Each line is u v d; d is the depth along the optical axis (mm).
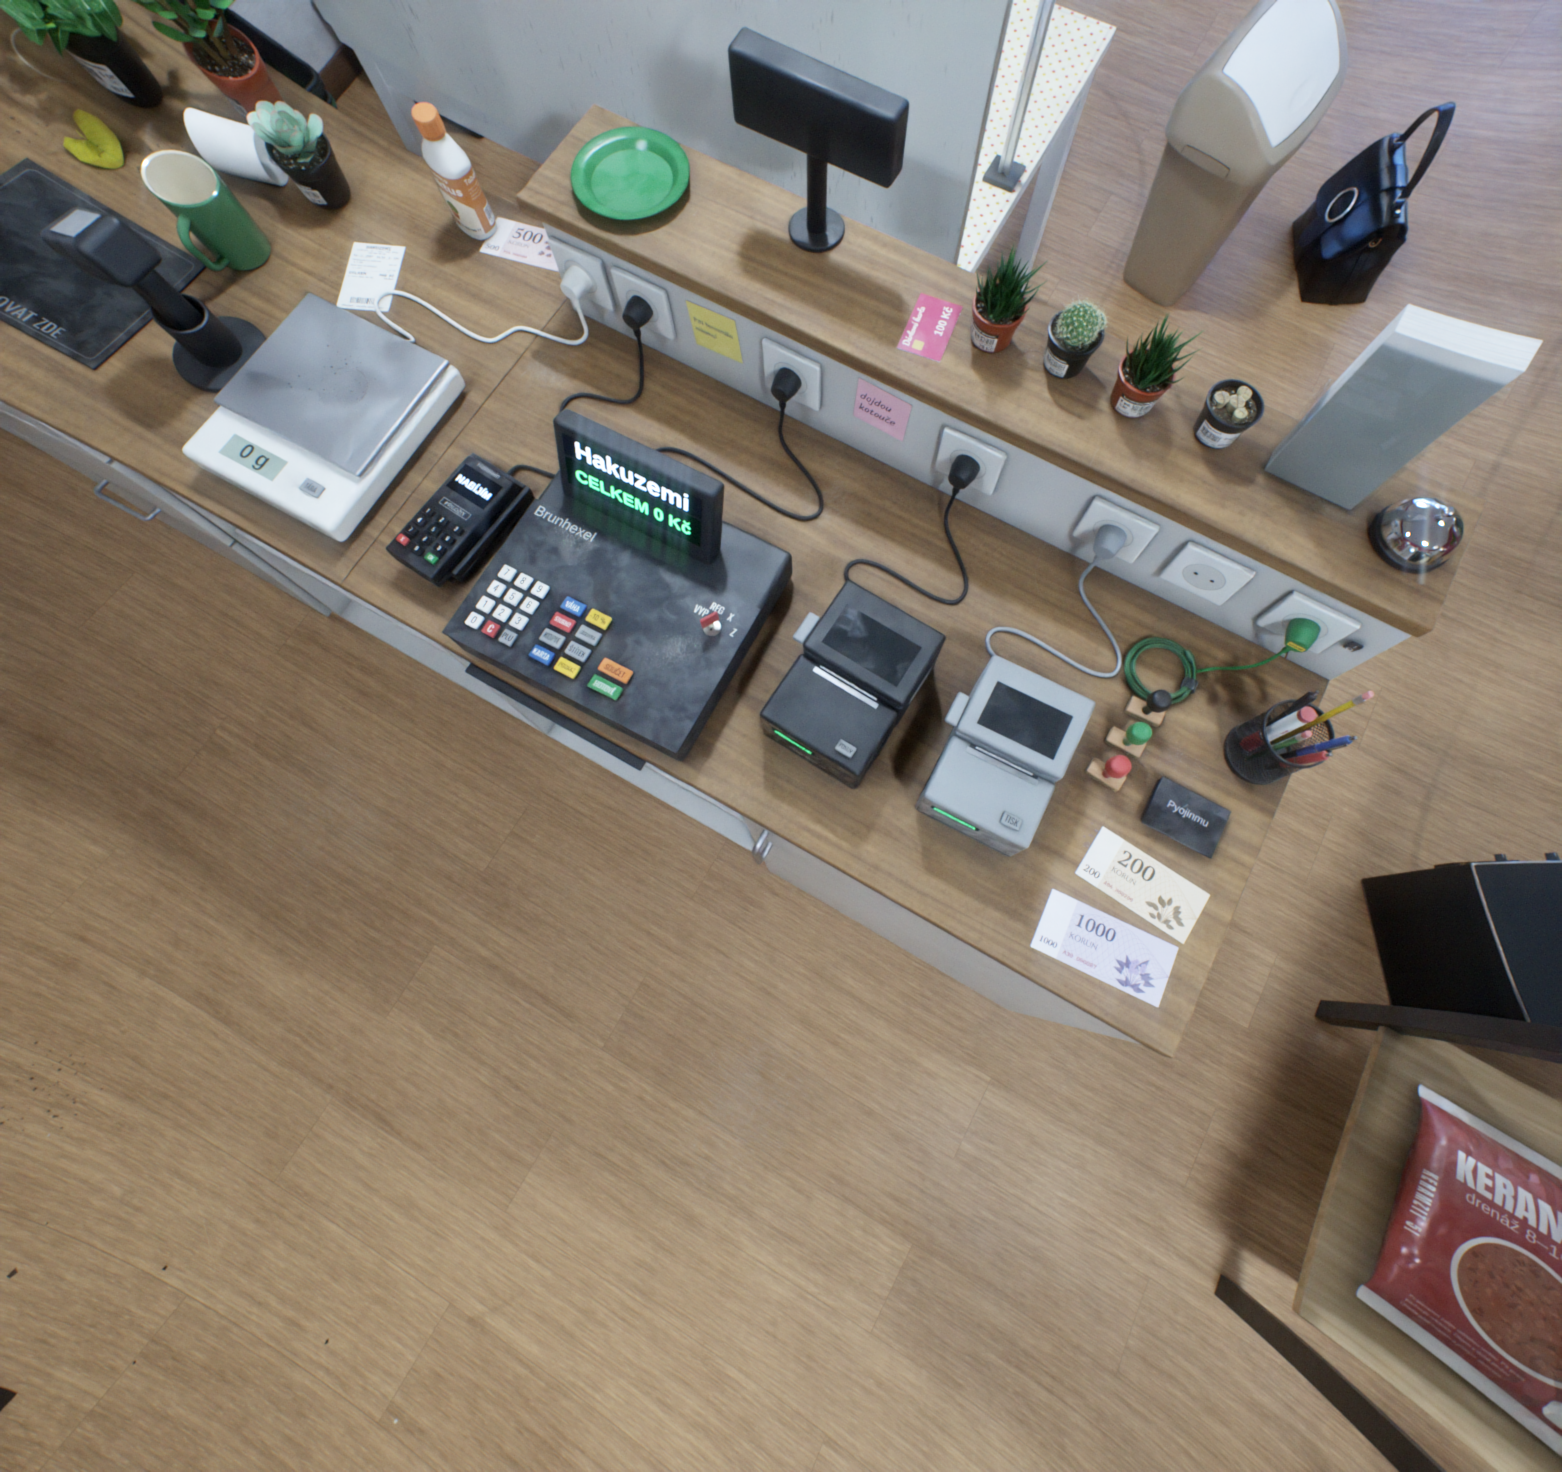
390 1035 1798
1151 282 2297
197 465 1143
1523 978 1524
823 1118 1756
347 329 1131
